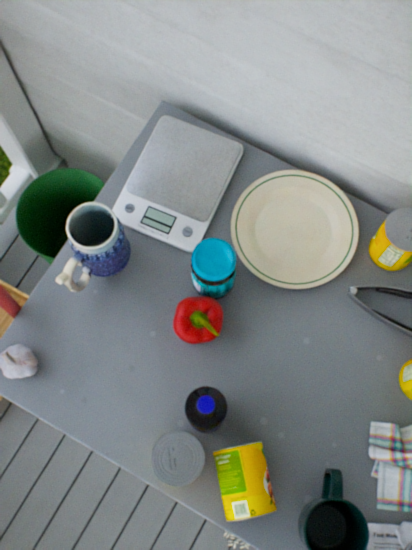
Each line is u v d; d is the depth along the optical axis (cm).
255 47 90.2
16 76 145.3
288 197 108.5
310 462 96.3
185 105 115.9
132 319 102.5
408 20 71.8
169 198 106.5
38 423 168.8
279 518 93.9
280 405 98.7
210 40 94.1
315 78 89.3
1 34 130.2
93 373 99.9
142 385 99.4
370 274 105.1
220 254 93.1
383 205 110.6
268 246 106.0
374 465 96.1
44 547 160.0
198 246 93.4
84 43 115.4
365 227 107.5
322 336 101.9
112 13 102.0
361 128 94.6
